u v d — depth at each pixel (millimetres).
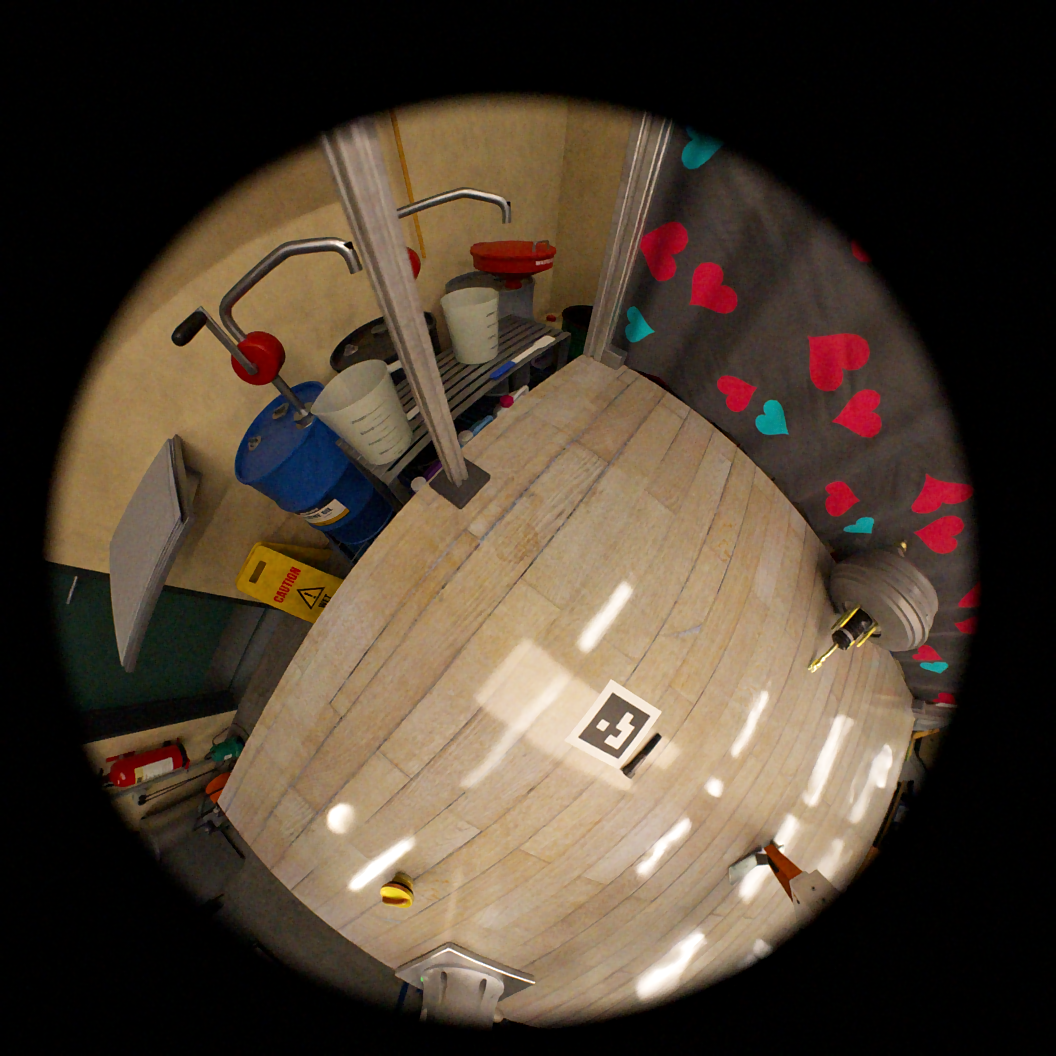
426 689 287
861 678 245
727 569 318
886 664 242
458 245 609
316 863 193
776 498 350
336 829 220
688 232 140
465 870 211
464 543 330
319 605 989
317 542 1201
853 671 253
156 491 259
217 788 646
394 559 326
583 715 278
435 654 298
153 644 494
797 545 326
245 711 1013
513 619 307
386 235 62
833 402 171
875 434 142
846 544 288
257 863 658
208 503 532
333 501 718
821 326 122
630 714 275
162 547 222
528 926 172
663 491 347
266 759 243
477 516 338
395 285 88
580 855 218
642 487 348
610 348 388
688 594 310
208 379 335
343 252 191
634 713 275
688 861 196
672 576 317
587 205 590
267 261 148
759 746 243
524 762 263
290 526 972
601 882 199
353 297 530
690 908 159
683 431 379
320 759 253
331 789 241
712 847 199
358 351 595
